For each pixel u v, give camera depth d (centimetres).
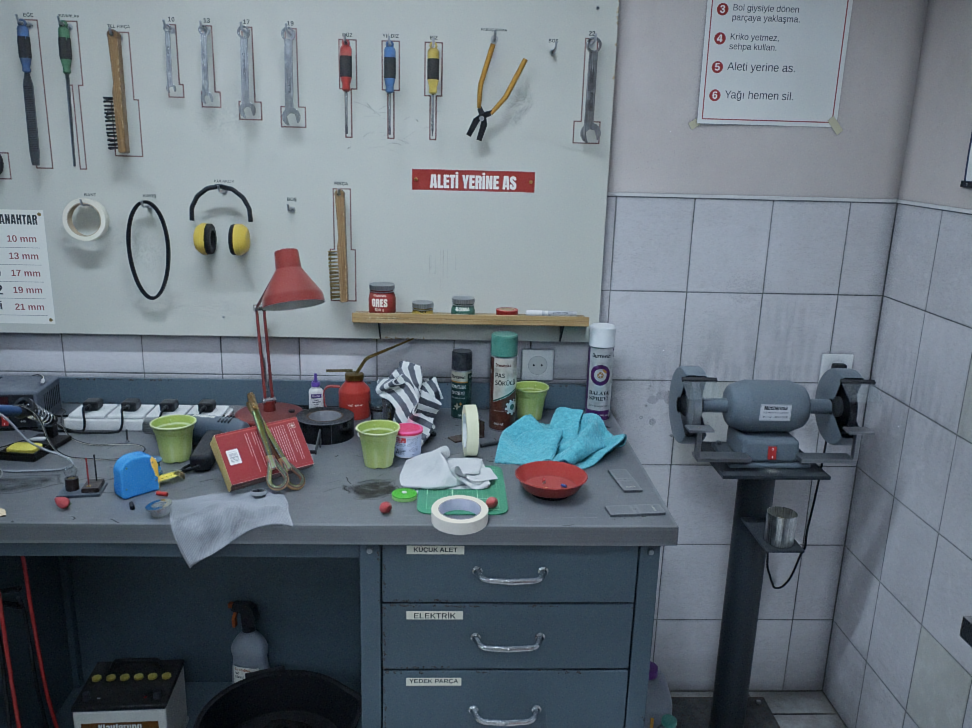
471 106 198.7
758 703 241.2
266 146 199.2
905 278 207.9
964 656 182.2
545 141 201.5
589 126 196.6
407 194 203.5
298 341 215.4
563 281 210.7
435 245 207.0
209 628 221.7
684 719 234.1
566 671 167.8
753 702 242.0
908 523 204.9
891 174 210.2
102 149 197.8
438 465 169.9
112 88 189.0
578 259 209.4
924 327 199.3
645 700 170.3
